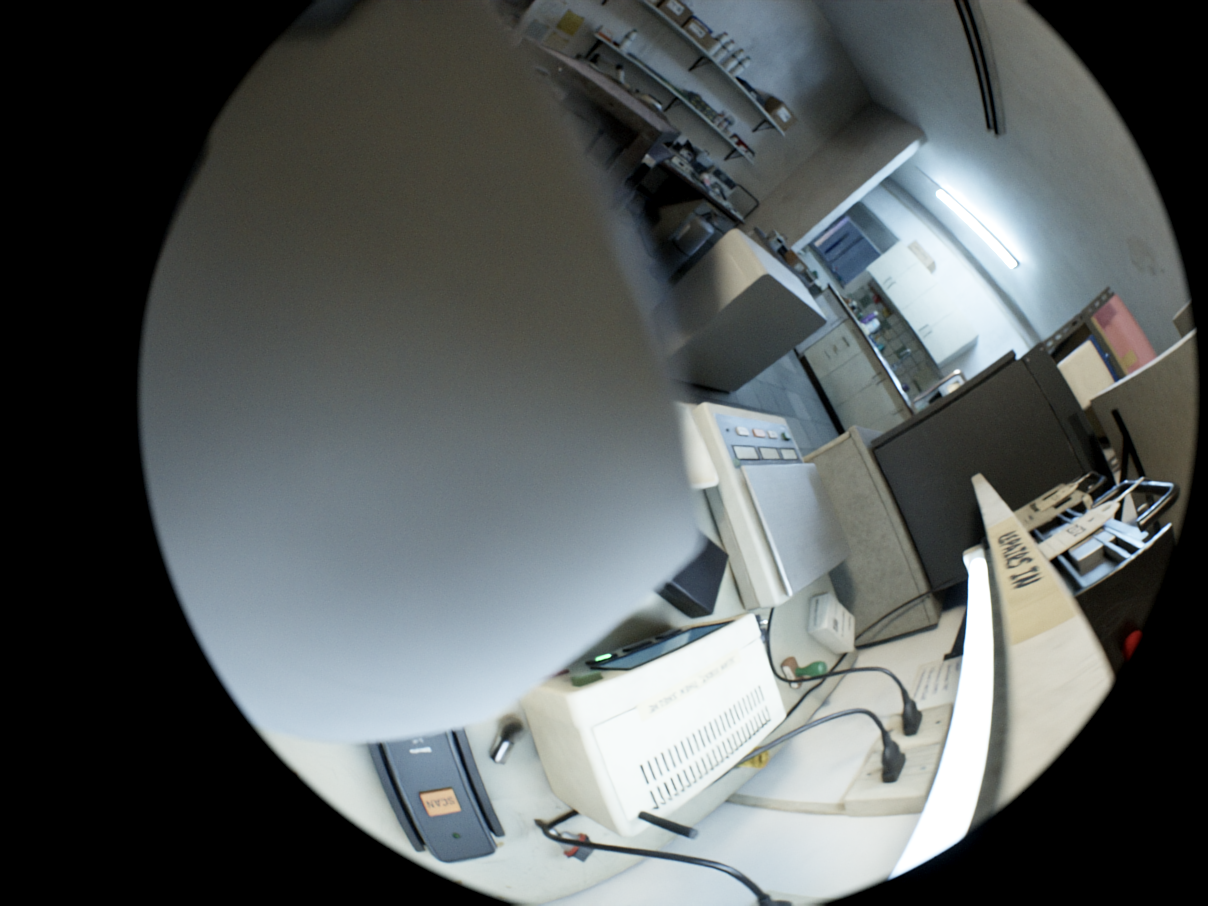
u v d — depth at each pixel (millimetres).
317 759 88
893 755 192
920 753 194
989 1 518
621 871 152
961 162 2085
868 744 283
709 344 1983
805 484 612
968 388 578
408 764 122
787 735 216
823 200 3024
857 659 581
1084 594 75
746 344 2099
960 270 3467
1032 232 1751
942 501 584
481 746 185
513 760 191
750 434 616
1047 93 694
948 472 585
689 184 2440
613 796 139
